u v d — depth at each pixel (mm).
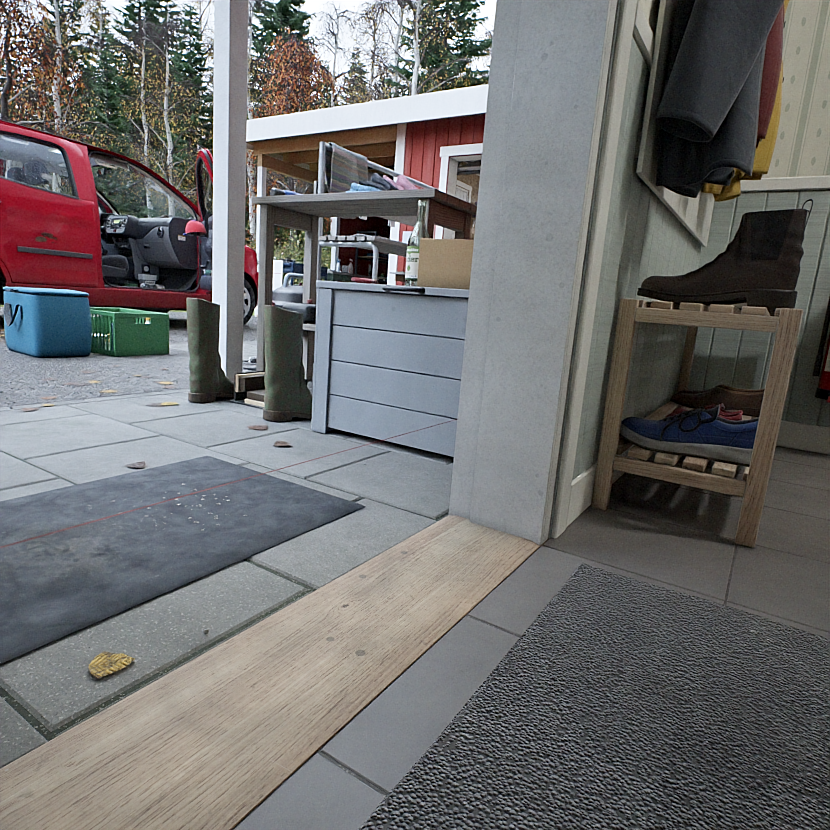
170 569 831
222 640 689
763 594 908
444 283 1508
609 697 620
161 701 568
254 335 5185
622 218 1108
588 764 526
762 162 1652
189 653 659
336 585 823
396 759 526
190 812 451
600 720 584
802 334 1996
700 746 558
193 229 4669
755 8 1010
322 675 626
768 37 1323
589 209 944
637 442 1243
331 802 476
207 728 538
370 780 501
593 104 888
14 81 11665
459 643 714
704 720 595
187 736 527
